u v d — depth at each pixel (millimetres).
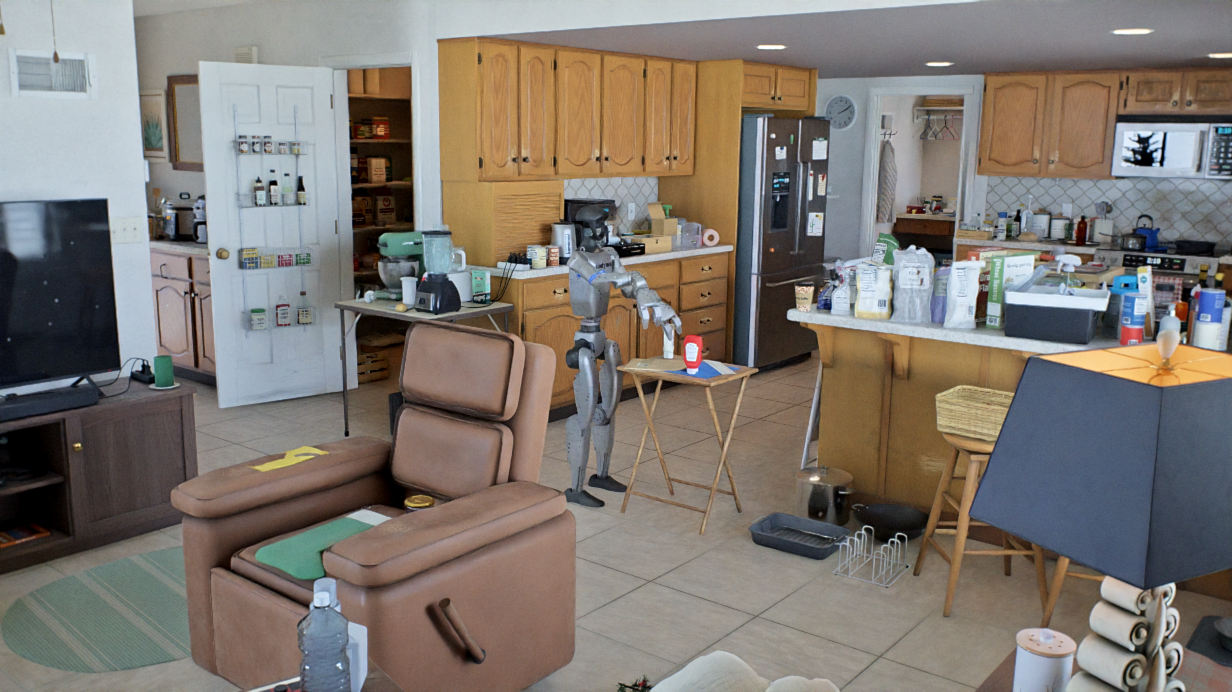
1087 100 7494
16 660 3293
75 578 3894
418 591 2642
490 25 5521
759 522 4395
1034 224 7986
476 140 5711
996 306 4083
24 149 4217
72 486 4060
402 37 5959
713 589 3888
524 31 5381
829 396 4735
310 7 6431
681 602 3776
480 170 5753
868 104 8843
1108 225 7690
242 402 6377
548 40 5821
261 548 2943
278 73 6193
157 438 4315
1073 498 1579
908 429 4520
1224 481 1536
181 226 6947
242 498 3022
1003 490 1695
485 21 5539
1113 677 1690
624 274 4463
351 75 7665
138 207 4612
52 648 3363
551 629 3070
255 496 3055
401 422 3369
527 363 3179
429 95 5889
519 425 3182
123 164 4536
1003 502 1692
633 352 6506
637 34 5422
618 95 6552
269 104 6190
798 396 6834
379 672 2317
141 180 4607
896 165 10569
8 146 4169
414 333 3338
